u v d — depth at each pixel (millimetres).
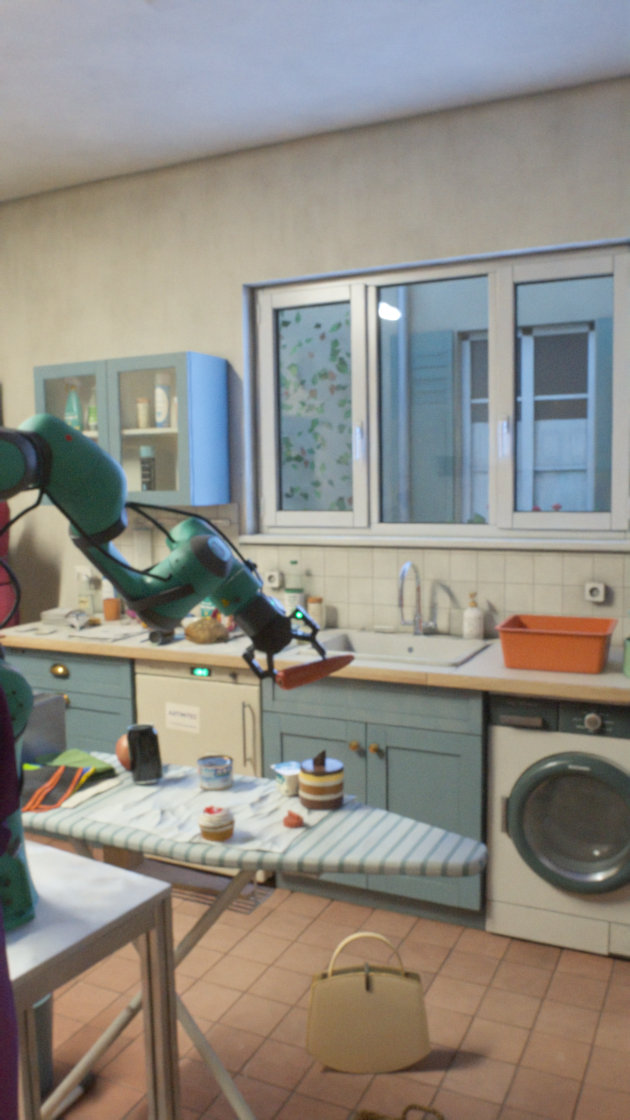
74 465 1286
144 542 4053
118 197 3942
